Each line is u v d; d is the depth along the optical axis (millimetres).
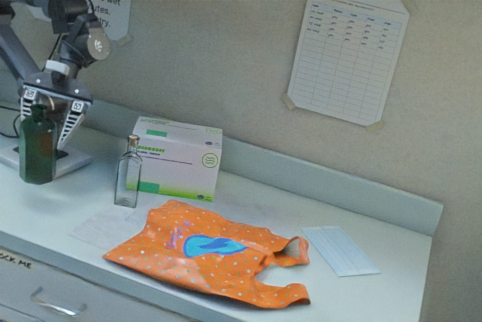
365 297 1244
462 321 1576
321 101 1500
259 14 1482
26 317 1325
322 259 1337
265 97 1545
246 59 1528
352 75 1457
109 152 1600
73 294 1263
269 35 1491
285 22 1469
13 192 1359
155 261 1179
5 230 1233
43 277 1273
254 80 1540
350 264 1333
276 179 1581
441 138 1444
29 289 1296
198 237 1312
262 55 1513
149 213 1318
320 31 1447
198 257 1185
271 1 1463
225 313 1130
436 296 1576
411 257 1406
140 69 1627
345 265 1326
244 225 1370
